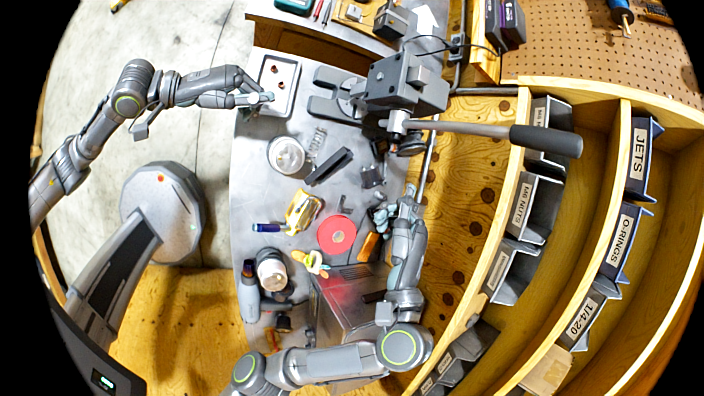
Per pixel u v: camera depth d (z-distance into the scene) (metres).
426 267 0.663
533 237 0.277
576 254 0.277
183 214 0.784
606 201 0.165
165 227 0.727
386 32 0.438
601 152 0.238
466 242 0.545
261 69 0.415
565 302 0.198
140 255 0.501
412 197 0.343
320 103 0.495
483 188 0.513
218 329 0.711
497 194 0.476
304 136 0.535
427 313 0.631
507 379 0.227
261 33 0.446
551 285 0.314
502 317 0.400
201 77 0.214
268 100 0.285
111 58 0.356
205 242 1.084
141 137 0.147
